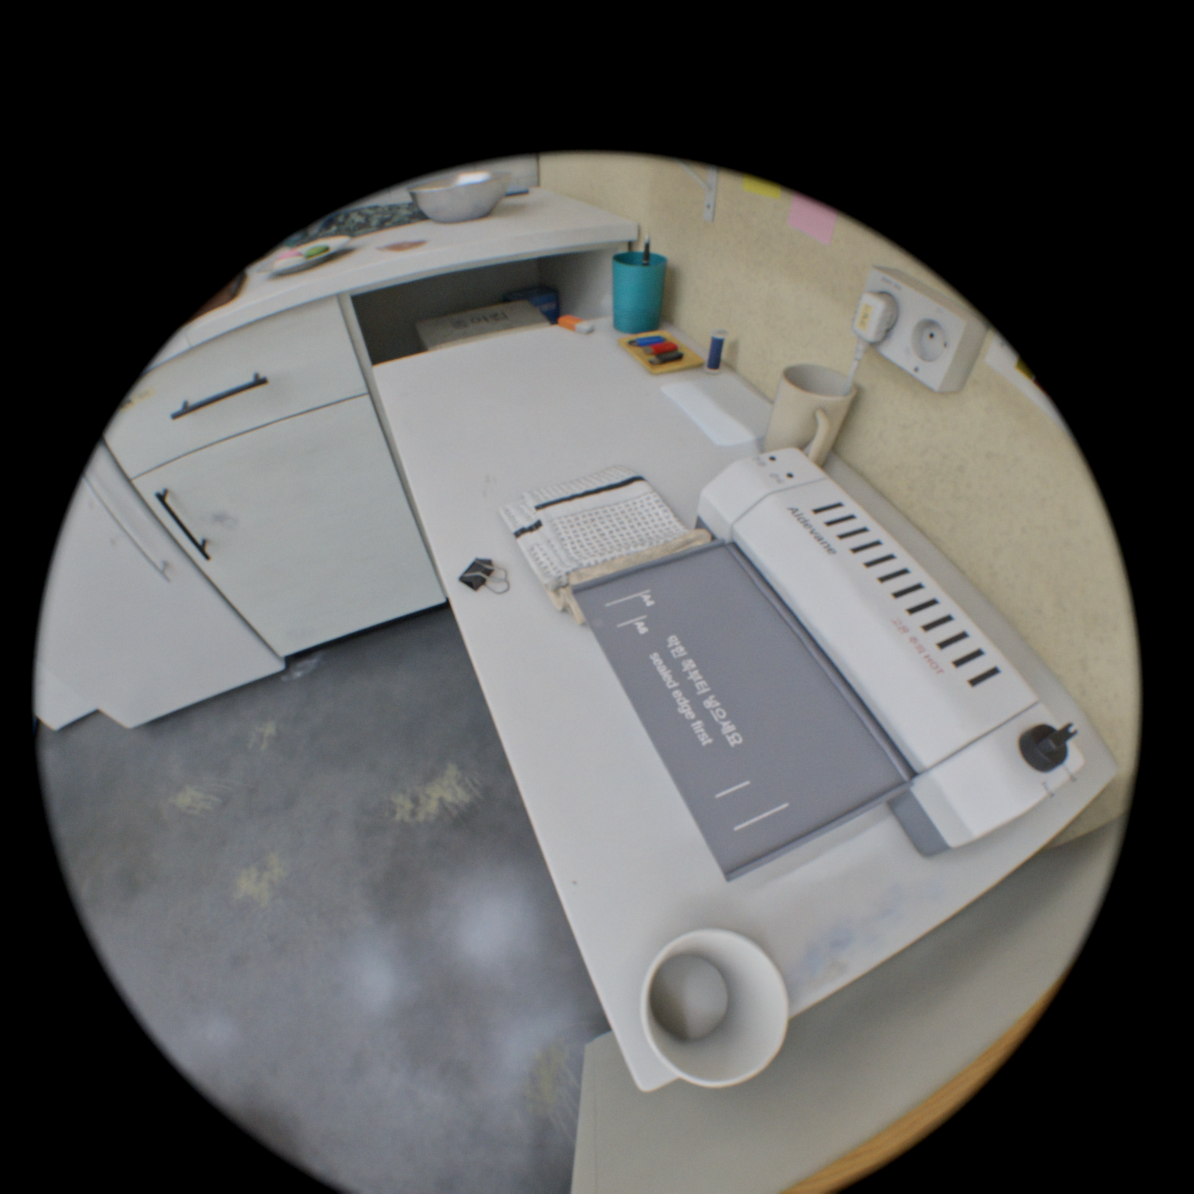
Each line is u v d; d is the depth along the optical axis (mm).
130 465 686
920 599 324
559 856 327
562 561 430
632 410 600
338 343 702
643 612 381
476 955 945
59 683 1080
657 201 633
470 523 493
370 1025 876
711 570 402
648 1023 214
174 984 891
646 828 335
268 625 1106
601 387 631
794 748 321
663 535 440
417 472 540
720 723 331
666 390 614
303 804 1103
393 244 670
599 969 292
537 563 443
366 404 804
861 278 418
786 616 378
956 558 463
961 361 351
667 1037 254
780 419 498
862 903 307
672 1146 257
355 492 934
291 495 880
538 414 597
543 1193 732
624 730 373
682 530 441
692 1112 298
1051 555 366
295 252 645
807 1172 165
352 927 969
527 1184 740
